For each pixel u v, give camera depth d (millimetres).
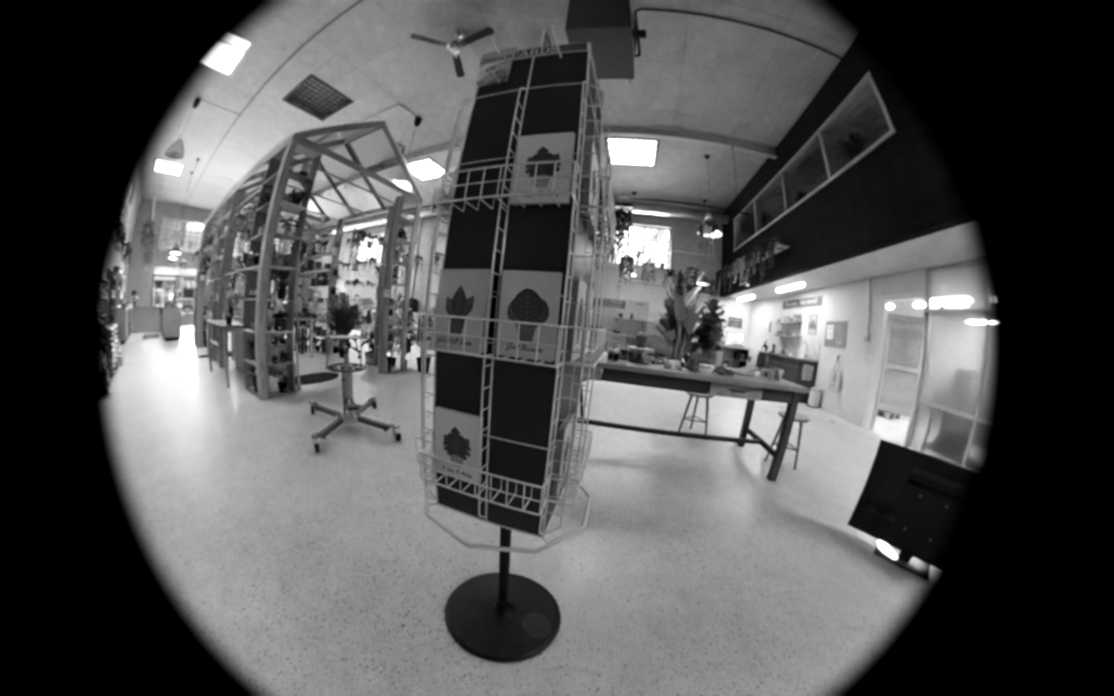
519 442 516
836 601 512
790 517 1199
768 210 5814
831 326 3869
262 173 2440
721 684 387
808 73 1738
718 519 1307
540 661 559
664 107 3859
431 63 3036
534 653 582
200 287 3163
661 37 2266
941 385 2447
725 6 1357
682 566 984
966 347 1679
